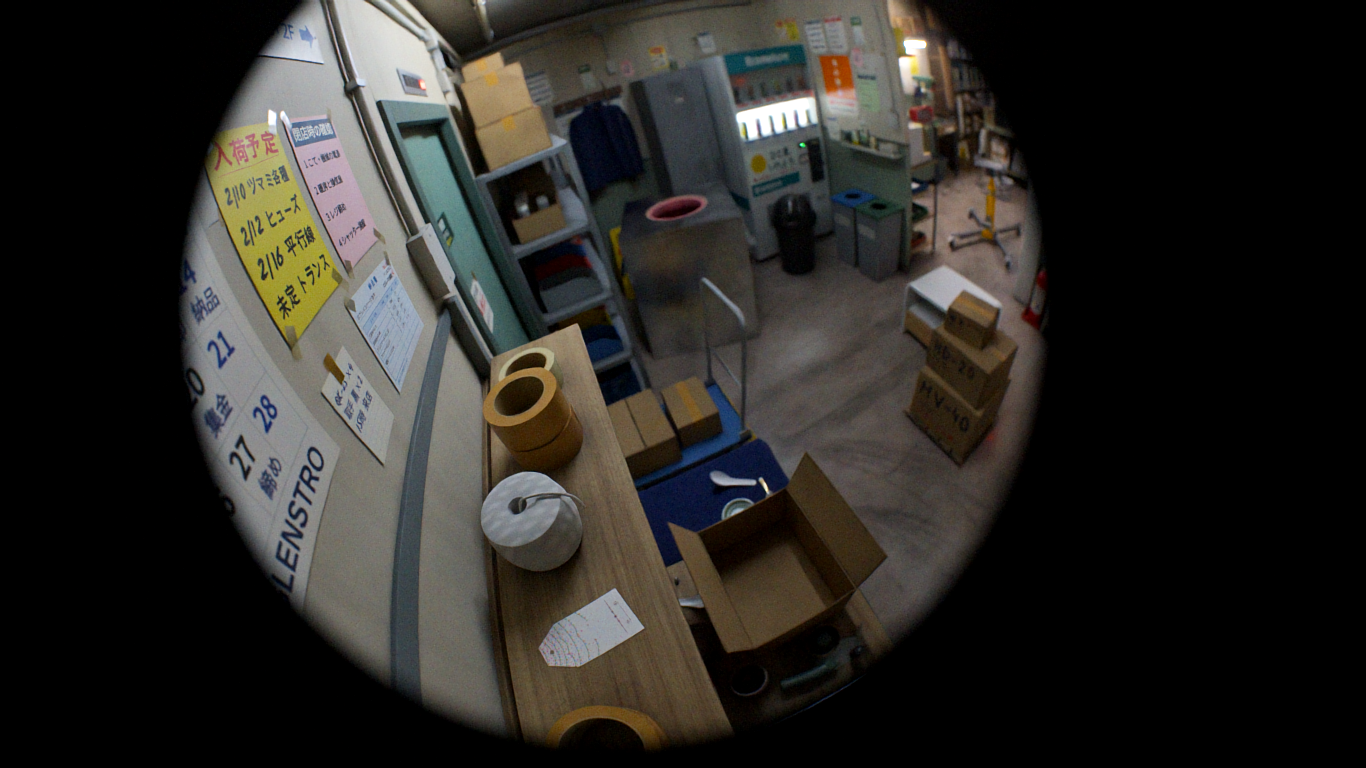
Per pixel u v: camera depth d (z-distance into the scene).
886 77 2.069
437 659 0.252
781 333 2.721
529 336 2.004
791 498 0.830
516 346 1.511
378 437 0.364
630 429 1.970
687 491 1.107
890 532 1.343
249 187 0.247
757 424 2.168
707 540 0.862
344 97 0.504
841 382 2.180
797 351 2.525
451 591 0.349
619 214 3.731
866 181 2.822
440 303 0.736
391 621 0.228
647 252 2.497
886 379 2.054
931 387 1.558
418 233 0.676
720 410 2.131
